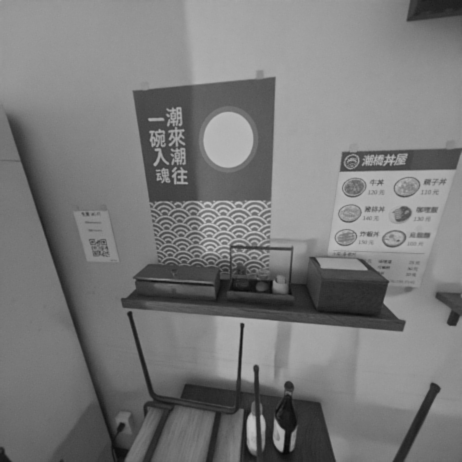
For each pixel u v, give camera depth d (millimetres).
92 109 607
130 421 1045
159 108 577
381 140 525
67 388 844
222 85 537
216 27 502
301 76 508
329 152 551
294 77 510
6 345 633
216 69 529
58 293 795
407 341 693
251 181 602
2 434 628
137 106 584
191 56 529
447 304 586
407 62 470
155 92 566
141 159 632
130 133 613
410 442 479
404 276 623
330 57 488
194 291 599
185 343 847
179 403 763
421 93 484
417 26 449
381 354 724
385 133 519
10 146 631
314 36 480
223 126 567
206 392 855
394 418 807
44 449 756
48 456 772
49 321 763
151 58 543
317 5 462
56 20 548
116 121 608
